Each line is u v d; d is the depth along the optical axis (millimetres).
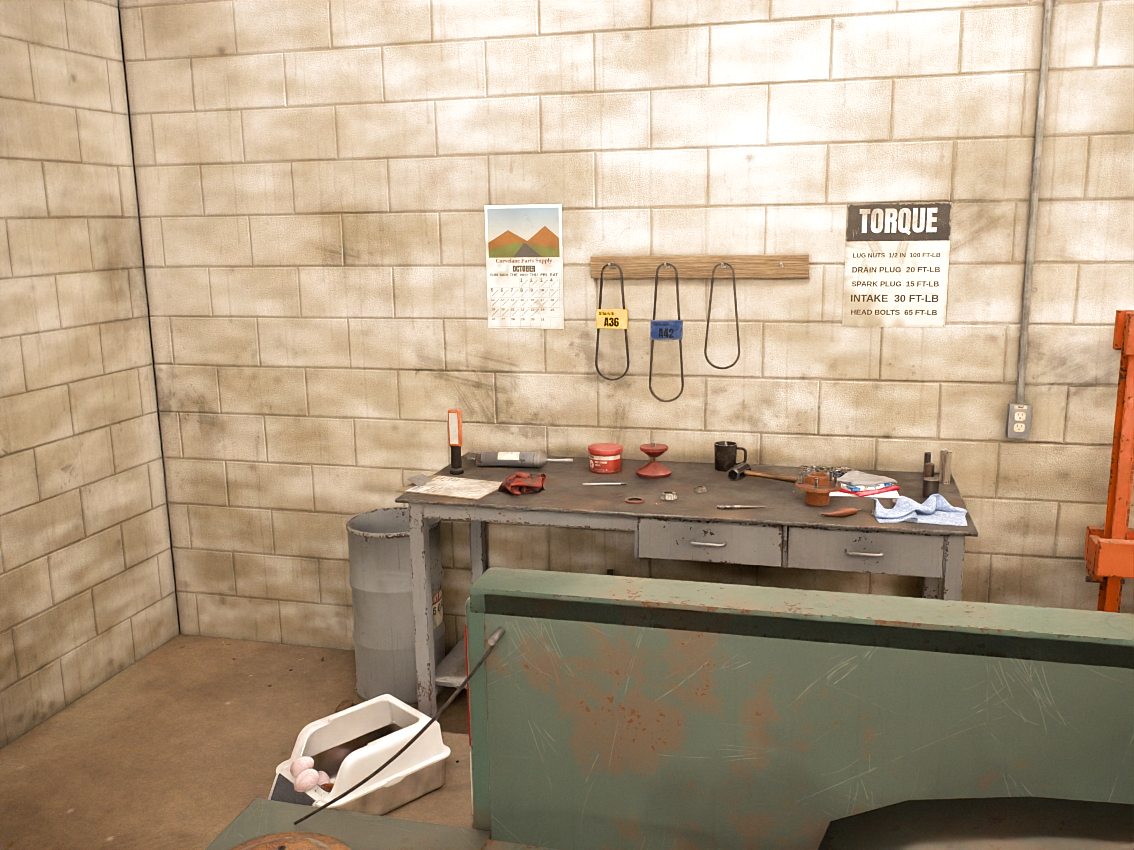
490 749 1638
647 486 3453
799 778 1514
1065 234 3328
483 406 3964
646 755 1570
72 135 3802
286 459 4232
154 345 4285
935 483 3237
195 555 4443
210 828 3084
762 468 3671
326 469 4194
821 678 1474
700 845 1577
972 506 3573
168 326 4250
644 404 3799
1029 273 3356
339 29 3811
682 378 3664
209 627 4500
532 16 3622
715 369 3706
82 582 3937
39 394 3688
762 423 3702
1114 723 1383
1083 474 3459
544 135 3695
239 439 4271
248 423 4245
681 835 1582
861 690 1463
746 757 1528
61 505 3814
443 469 3734
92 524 3978
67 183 3786
